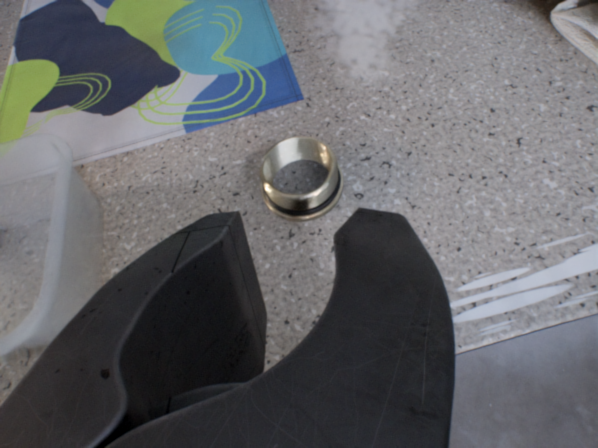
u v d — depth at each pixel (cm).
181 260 8.7
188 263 8.7
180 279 8.5
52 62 31.4
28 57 32.2
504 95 23.0
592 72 23.0
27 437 5.1
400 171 21.2
